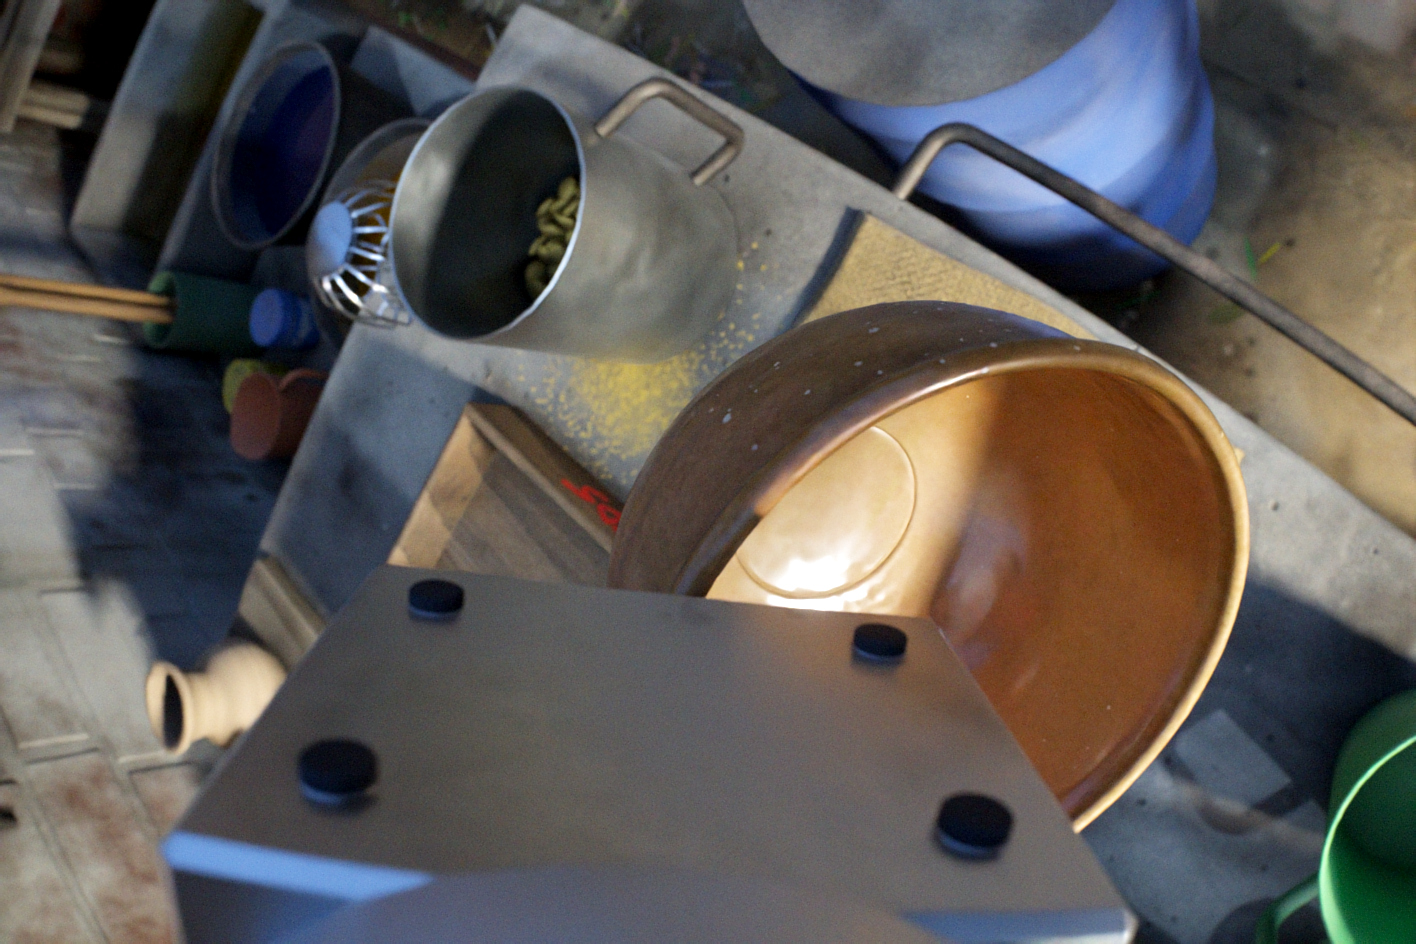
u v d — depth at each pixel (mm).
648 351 546
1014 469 217
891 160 847
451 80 1173
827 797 74
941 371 131
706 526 139
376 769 67
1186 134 870
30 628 775
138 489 1058
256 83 1146
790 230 541
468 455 616
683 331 543
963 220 1032
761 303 549
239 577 1043
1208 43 1172
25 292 1019
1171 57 711
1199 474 168
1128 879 442
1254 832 412
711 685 92
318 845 58
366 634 91
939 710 92
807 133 1477
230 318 1271
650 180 477
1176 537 186
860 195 520
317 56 1115
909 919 60
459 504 642
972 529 227
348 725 74
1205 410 152
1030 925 61
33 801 633
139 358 1313
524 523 622
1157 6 627
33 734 683
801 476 130
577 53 621
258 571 755
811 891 56
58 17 1985
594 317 475
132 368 1277
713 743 81
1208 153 976
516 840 63
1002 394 204
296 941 54
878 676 99
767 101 1510
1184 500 178
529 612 103
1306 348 468
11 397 1044
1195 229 1146
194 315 1219
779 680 95
